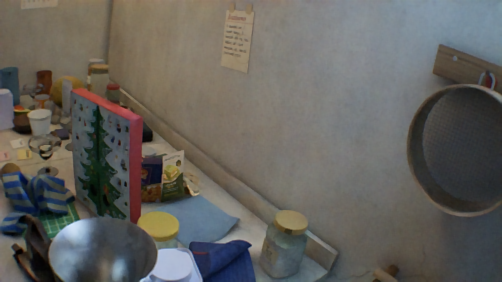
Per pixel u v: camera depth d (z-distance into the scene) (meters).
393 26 0.638
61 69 1.769
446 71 0.548
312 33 0.802
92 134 0.796
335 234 0.836
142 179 0.963
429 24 0.576
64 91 1.386
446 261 0.607
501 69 0.462
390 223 0.710
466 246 0.570
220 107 1.126
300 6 0.814
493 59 0.488
